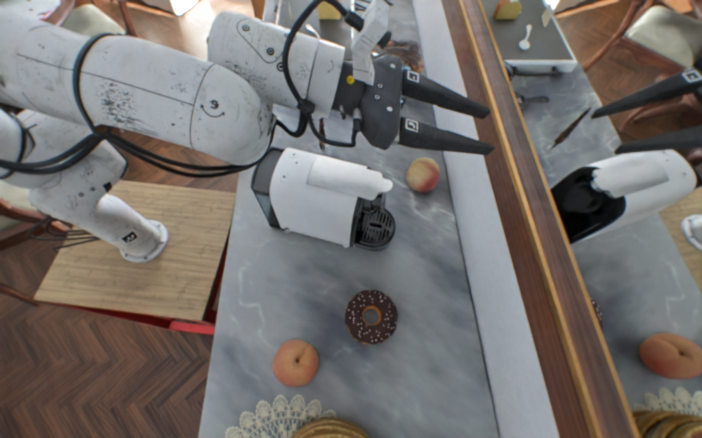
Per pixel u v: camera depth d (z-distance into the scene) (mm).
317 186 514
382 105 321
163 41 2385
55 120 494
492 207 552
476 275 618
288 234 686
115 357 1409
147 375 1378
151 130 246
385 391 554
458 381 563
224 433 524
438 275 649
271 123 379
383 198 547
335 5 259
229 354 578
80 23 1663
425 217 709
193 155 1913
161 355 1415
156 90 237
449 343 591
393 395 552
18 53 256
